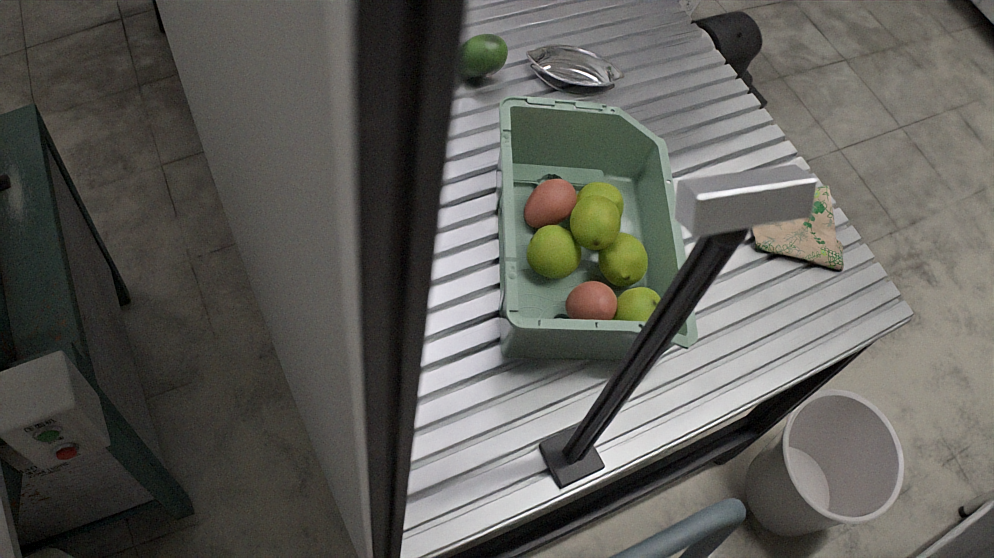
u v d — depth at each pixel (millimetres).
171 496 1398
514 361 1006
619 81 1224
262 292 798
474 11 1309
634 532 1614
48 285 1055
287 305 536
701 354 1033
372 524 601
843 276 1137
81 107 2012
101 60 2101
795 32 2473
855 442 1599
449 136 226
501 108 1032
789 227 1151
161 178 1924
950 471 1751
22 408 806
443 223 1090
